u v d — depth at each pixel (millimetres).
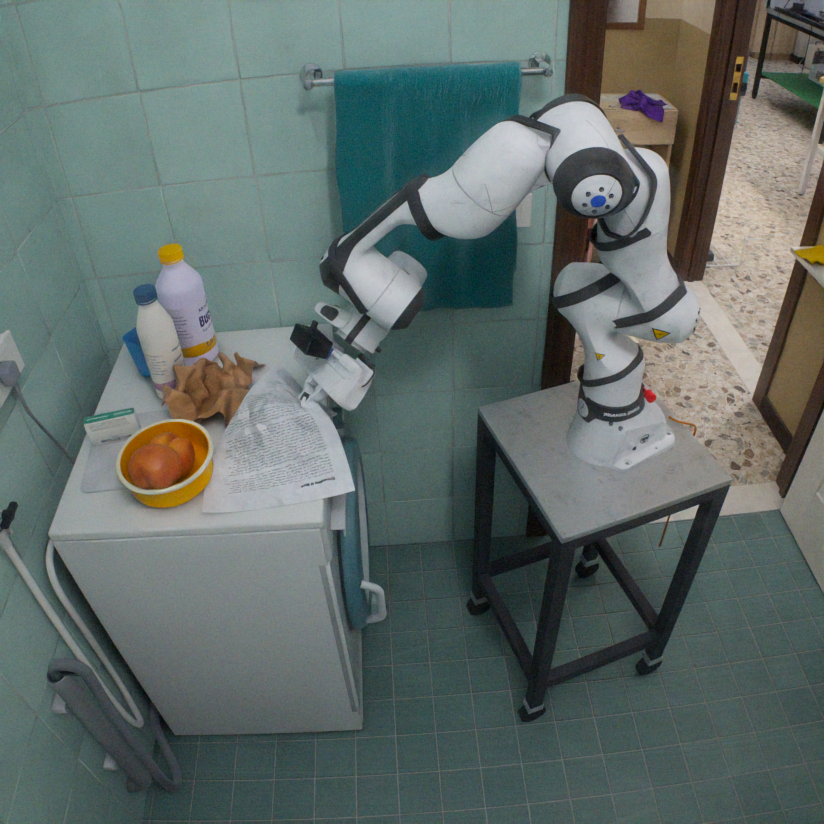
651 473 1351
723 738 1667
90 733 1376
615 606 1998
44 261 1356
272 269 1568
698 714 1724
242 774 1668
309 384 1299
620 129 2944
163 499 1200
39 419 1307
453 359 1760
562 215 1505
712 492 1333
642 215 993
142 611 1354
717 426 2548
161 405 1451
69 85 1266
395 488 2046
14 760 1078
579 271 1200
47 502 1314
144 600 1330
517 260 1586
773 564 2067
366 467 1985
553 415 1492
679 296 1116
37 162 1326
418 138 1294
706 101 2764
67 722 1284
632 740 1687
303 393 1292
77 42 1214
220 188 1434
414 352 1738
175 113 1323
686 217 3119
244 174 1419
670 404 2654
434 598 2057
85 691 1382
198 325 1483
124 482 1191
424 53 1280
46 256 1365
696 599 1994
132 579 1285
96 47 1224
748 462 2400
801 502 2076
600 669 1848
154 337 1354
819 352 2175
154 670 1507
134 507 1236
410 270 1200
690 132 2992
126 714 1440
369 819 1576
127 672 1617
